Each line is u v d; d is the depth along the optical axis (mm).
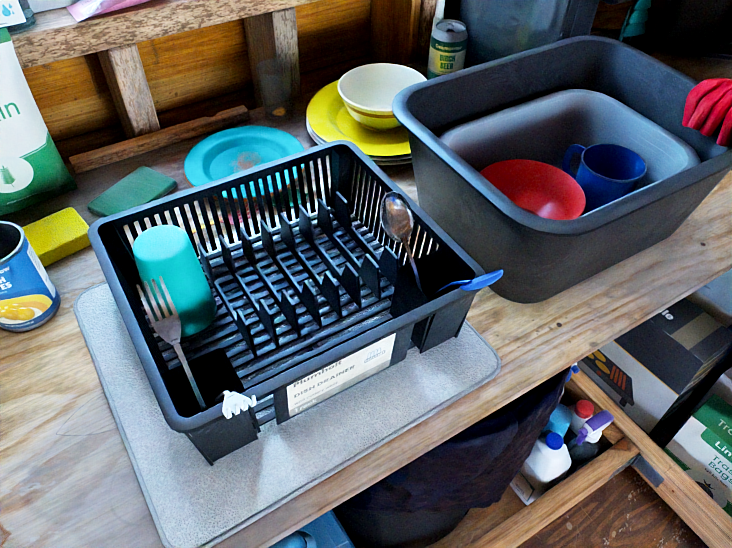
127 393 642
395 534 1237
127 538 543
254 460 592
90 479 581
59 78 987
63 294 746
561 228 581
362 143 922
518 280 695
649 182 831
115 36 850
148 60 1047
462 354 685
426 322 631
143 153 956
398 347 632
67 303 736
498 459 881
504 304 745
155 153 956
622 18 1338
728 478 1326
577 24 1094
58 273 771
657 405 1433
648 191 624
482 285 558
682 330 1321
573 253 658
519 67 834
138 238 621
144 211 691
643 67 835
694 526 1320
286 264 760
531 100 854
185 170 889
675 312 1357
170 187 885
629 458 1362
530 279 686
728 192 908
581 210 769
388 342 606
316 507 565
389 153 902
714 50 1175
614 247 723
